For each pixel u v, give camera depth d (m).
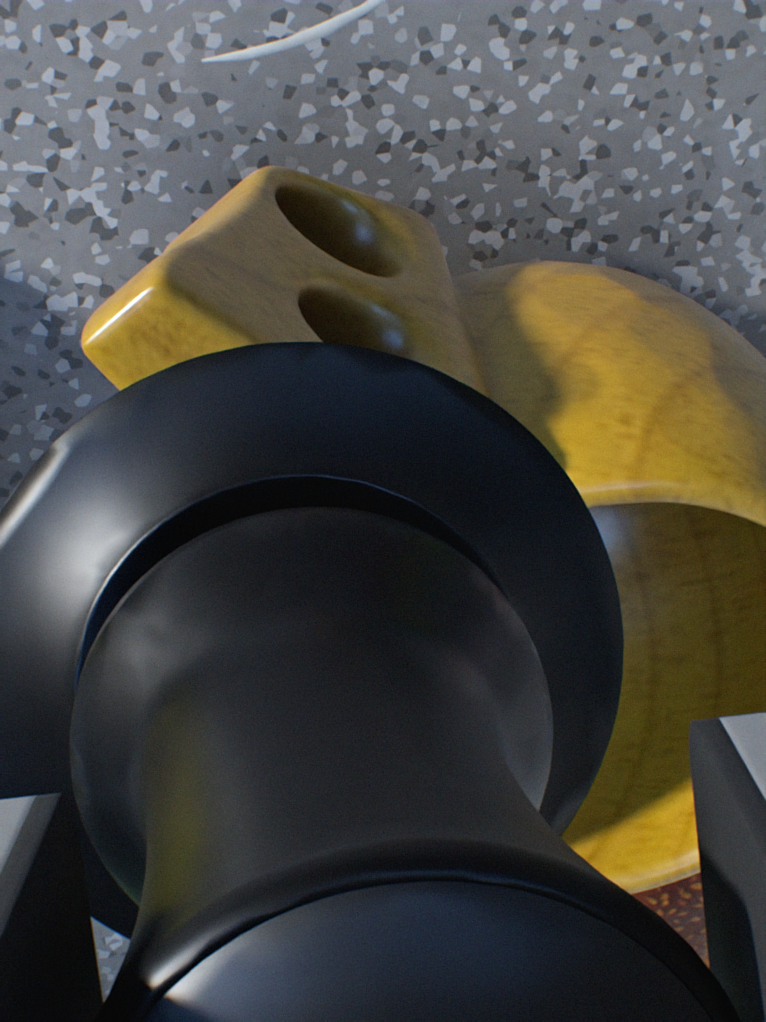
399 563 0.184
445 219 0.373
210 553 0.184
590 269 0.356
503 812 0.136
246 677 0.170
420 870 0.119
